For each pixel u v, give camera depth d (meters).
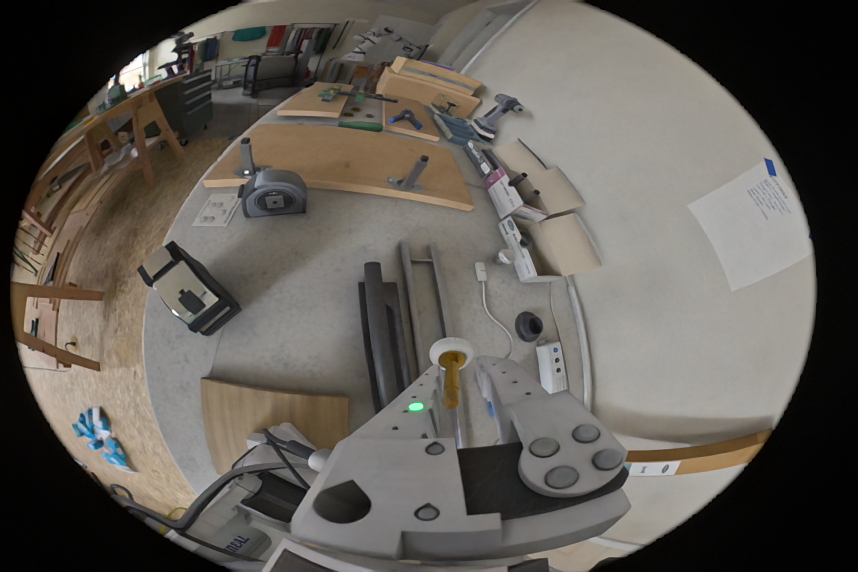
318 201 0.279
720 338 0.127
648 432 0.192
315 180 0.269
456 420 0.229
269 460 0.074
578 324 0.390
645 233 0.287
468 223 0.371
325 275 0.248
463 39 0.566
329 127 0.332
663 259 0.257
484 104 0.649
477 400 0.256
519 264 0.364
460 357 0.106
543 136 0.460
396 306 0.263
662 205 0.233
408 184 0.309
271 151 0.260
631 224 0.313
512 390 0.064
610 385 0.335
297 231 0.253
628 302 0.334
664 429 0.161
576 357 0.362
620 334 0.344
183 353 0.150
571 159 0.408
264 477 0.058
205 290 0.127
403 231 0.312
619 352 0.337
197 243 0.194
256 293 0.210
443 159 0.407
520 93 0.452
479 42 0.578
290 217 0.255
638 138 0.210
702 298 0.177
